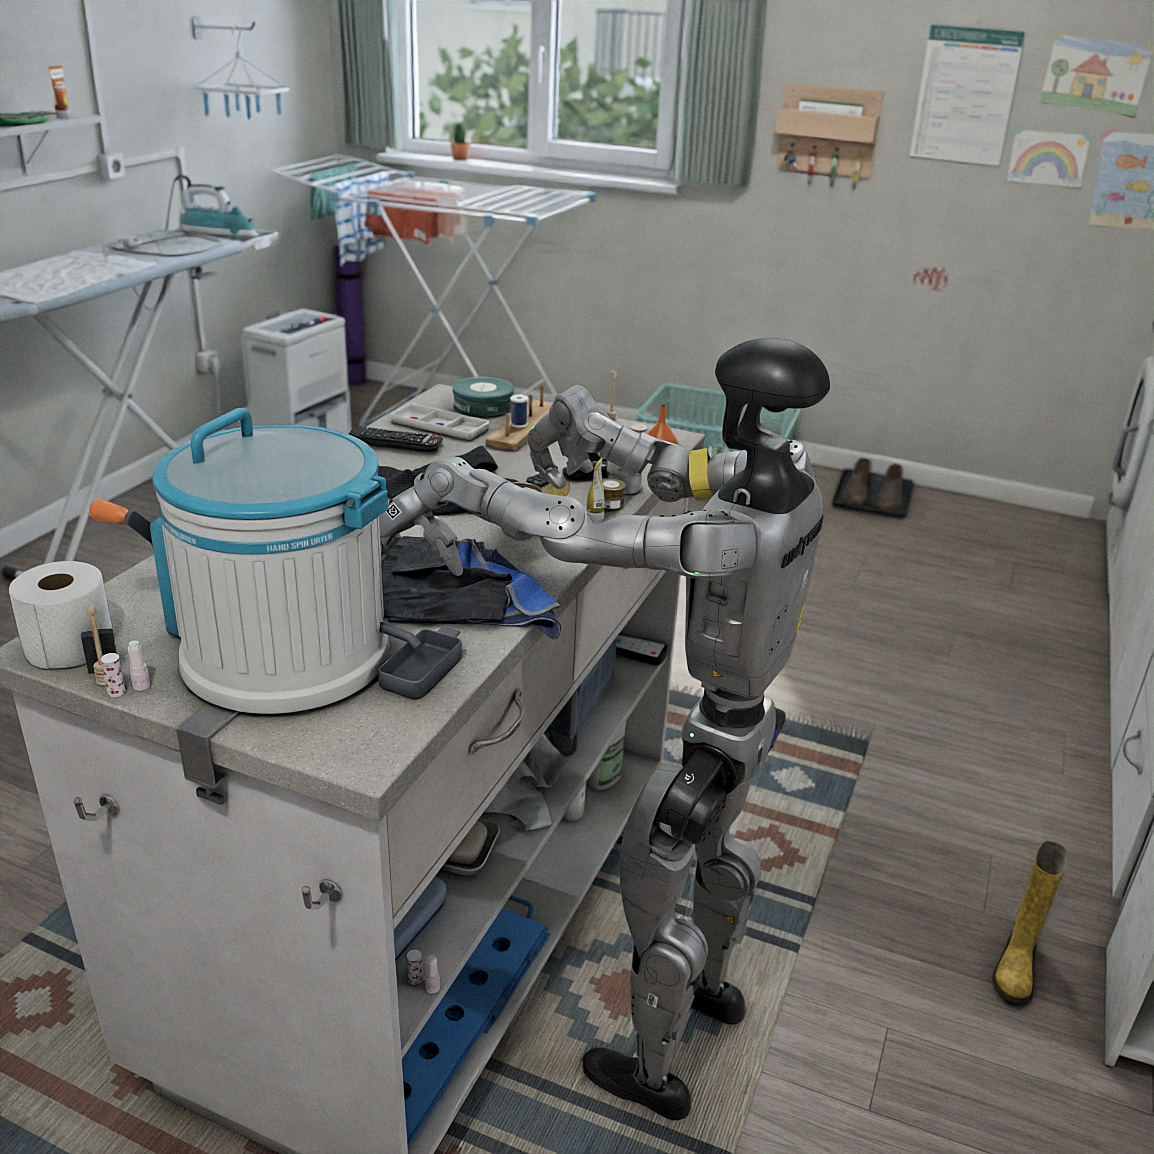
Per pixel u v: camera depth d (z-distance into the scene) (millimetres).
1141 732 2341
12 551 3548
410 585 1611
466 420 2191
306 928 1413
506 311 4712
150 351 3951
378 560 1381
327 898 1340
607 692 2278
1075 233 3716
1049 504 4138
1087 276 3759
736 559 1358
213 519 1206
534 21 4224
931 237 3908
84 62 3383
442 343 4906
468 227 4611
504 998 1935
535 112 4359
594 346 4620
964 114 3687
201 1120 1828
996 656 3225
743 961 2184
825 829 2535
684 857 1640
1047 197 3702
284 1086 1616
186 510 1213
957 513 4089
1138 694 2496
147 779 1411
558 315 4624
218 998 1580
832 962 2194
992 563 3746
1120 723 2628
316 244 4722
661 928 1709
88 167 3483
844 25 3720
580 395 1669
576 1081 1929
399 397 4930
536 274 4582
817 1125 1873
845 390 4277
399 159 4555
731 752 1579
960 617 3417
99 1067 1906
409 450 2070
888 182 3886
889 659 3190
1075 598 3552
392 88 4404
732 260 4231
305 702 1328
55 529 3694
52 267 3173
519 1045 1991
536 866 2242
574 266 4500
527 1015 2050
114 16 3446
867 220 3971
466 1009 1898
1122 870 2185
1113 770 2568
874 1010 2092
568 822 2362
